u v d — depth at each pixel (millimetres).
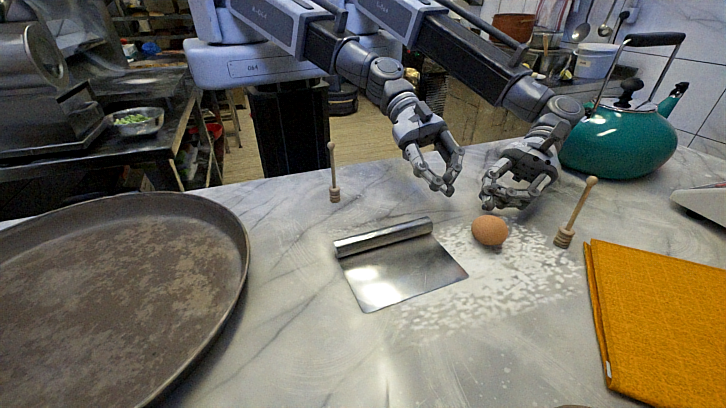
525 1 2209
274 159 1155
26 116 762
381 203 540
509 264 416
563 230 431
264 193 573
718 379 274
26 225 448
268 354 318
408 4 686
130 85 1156
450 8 649
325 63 608
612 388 275
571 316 349
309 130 1149
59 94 782
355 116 3617
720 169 621
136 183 1012
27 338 336
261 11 637
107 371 305
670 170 620
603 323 324
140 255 440
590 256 414
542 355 312
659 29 1534
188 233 479
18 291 389
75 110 841
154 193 507
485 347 320
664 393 266
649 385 271
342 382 294
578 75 1695
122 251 447
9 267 424
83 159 829
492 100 619
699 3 1385
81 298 379
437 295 376
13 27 719
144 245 457
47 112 771
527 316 350
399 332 336
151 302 372
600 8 1764
